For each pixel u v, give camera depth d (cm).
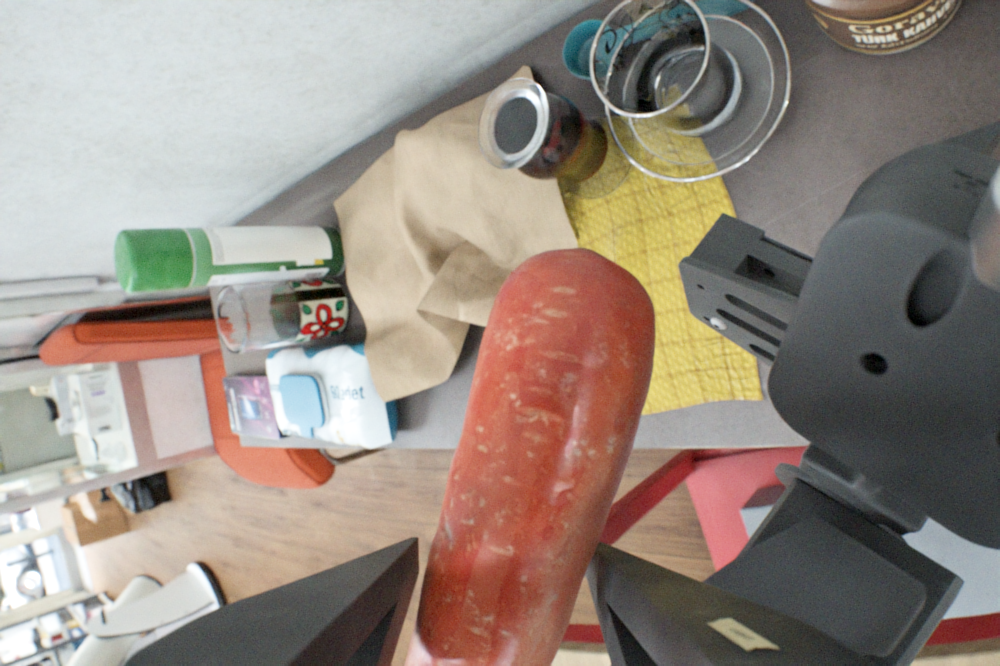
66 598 652.9
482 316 43.0
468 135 40.4
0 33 26.4
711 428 36.6
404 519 190.3
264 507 261.2
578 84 39.7
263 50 36.2
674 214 36.3
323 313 58.2
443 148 40.9
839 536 12.0
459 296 44.2
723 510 102.1
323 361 56.6
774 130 29.7
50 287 83.5
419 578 189.4
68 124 38.8
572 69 37.5
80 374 154.1
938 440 7.3
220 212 71.0
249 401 76.6
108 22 28.9
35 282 81.9
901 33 24.2
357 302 56.7
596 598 12.4
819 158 30.4
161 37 31.8
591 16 38.3
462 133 40.6
